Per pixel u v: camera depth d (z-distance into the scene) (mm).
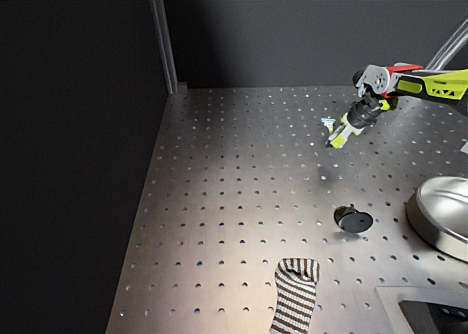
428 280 580
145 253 620
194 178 780
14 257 305
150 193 743
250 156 842
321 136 905
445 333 484
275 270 586
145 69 800
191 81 1109
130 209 655
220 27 950
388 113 995
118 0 605
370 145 871
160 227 668
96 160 491
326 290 557
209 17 924
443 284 567
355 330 505
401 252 612
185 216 689
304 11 913
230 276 581
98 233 492
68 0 423
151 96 858
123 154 619
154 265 609
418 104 1035
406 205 713
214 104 1050
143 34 784
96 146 492
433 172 784
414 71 526
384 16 935
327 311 528
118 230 581
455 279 576
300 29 960
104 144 525
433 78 427
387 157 831
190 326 514
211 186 758
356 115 636
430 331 490
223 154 850
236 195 734
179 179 778
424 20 959
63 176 390
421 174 782
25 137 319
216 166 813
